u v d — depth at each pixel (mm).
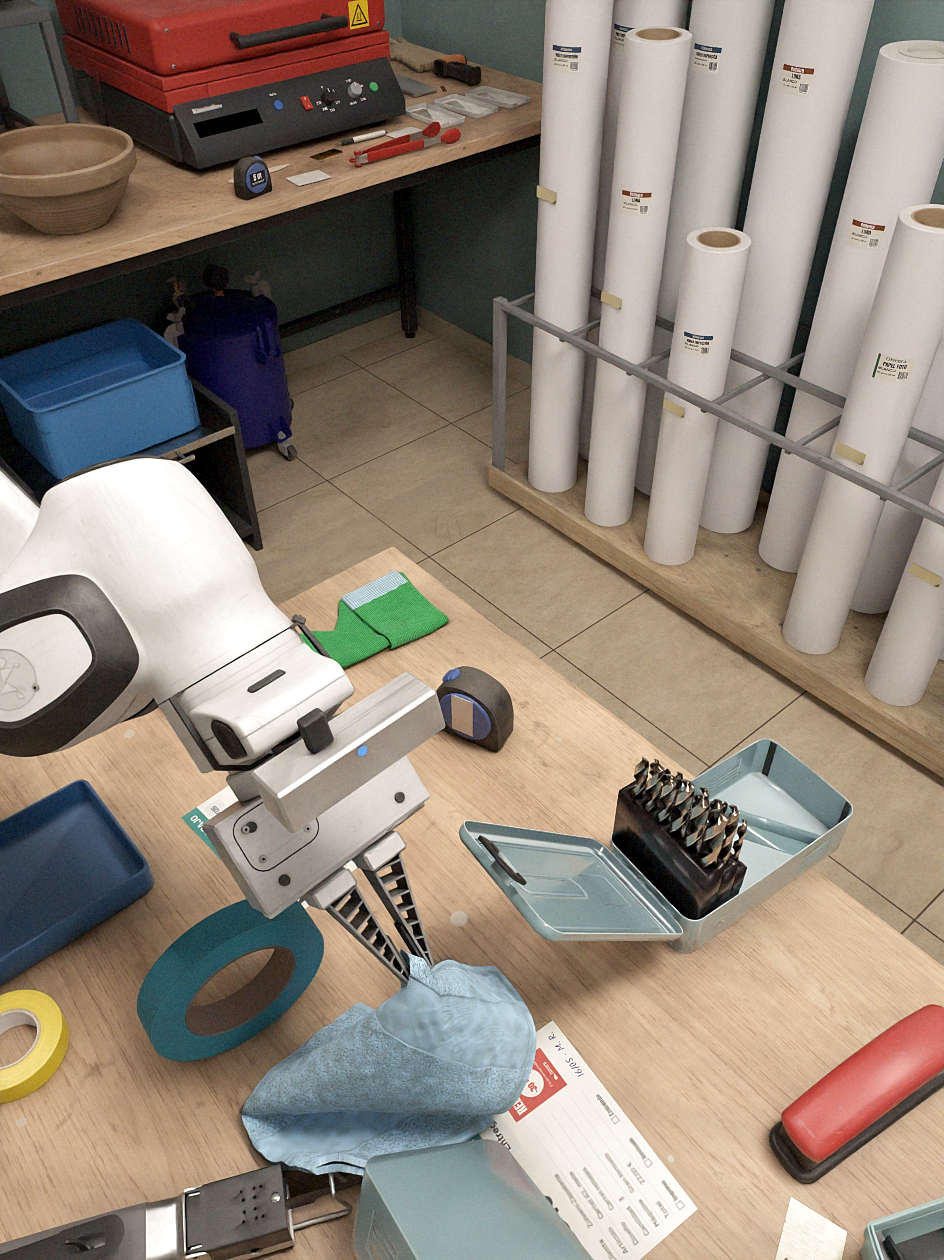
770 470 2574
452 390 3155
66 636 527
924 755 1979
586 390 2642
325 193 2077
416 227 3248
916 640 1963
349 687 521
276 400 2798
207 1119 696
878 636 2237
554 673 1004
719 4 1894
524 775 909
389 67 2297
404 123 2345
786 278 2072
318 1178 667
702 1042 729
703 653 2276
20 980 773
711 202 2121
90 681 529
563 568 2505
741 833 726
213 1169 672
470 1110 651
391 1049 606
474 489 2760
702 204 2126
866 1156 674
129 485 536
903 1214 609
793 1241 638
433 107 2411
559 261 2241
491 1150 636
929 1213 619
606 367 2267
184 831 870
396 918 600
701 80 1986
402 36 2905
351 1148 669
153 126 2123
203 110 2074
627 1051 725
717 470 2410
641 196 1998
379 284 3300
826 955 778
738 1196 656
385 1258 563
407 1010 589
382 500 2728
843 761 2043
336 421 3029
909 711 2073
